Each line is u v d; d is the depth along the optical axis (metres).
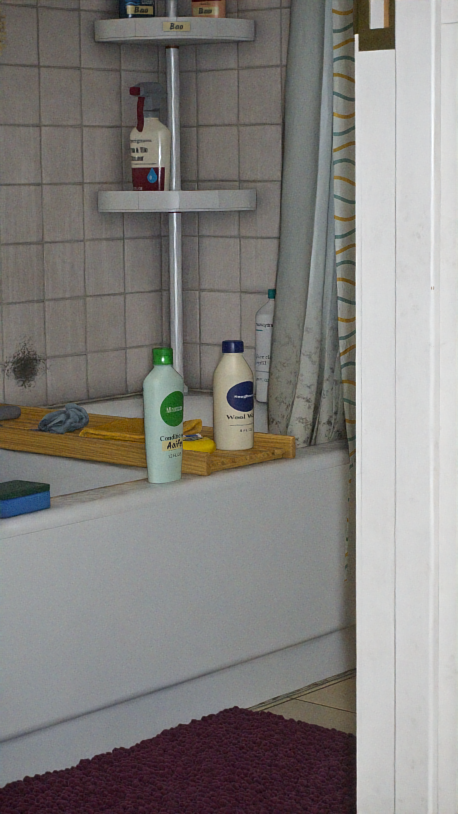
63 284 3.387
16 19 3.245
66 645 2.388
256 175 3.456
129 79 3.478
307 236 2.818
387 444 1.315
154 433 2.540
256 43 3.421
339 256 2.831
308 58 2.805
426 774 1.310
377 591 1.335
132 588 2.477
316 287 2.880
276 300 2.890
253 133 3.449
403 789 1.326
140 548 2.483
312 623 2.798
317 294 2.882
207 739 2.530
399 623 1.312
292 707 2.734
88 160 3.411
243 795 2.305
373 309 1.310
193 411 3.475
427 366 1.271
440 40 1.244
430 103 1.246
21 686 2.331
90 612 2.417
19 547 2.307
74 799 2.284
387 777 1.348
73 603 2.391
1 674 2.302
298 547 2.755
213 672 2.641
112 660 2.458
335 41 2.798
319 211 2.867
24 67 3.269
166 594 2.532
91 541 2.408
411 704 1.312
